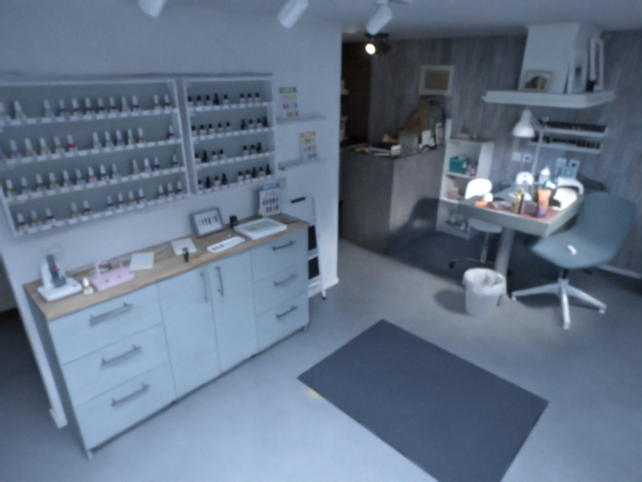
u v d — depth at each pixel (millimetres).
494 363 2701
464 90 4399
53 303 1739
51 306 1718
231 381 2530
